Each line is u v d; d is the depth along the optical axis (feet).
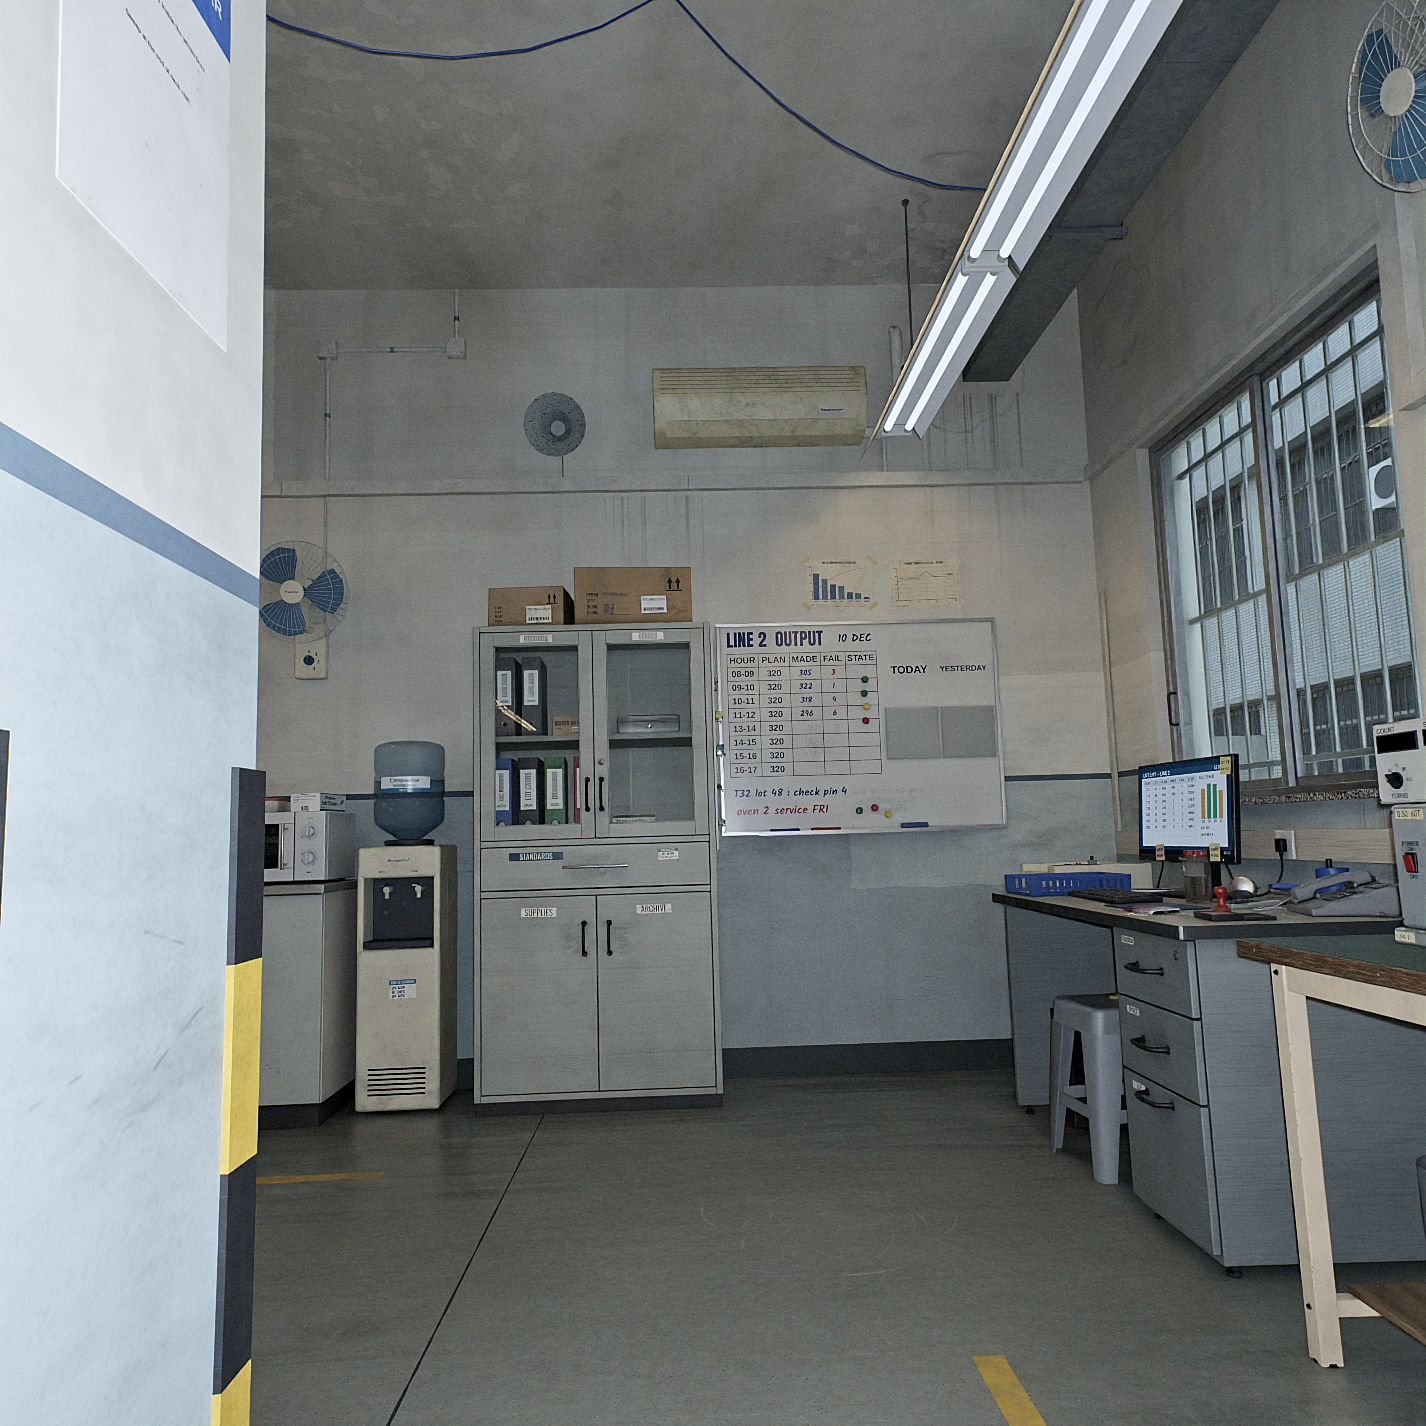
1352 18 9.066
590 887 12.518
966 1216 8.630
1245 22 8.373
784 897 14.037
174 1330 2.277
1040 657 14.524
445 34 10.244
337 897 12.656
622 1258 7.971
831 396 14.164
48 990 1.853
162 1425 2.222
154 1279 2.196
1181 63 8.783
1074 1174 9.603
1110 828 14.283
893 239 13.940
